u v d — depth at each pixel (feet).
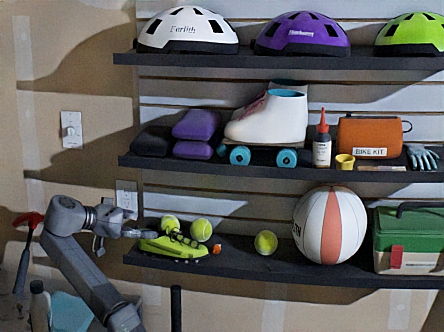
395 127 4.506
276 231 5.313
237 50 4.871
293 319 5.398
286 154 4.544
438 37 4.077
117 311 4.002
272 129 4.589
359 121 4.624
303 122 4.584
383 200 4.931
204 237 5.283
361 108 4.918
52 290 6.099
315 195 4.702
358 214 4.526
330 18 4.606
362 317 5.136
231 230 5.475
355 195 4.686
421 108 4.722
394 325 5.023
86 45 5.869
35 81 6.130
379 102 4.855
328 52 4.379
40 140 6.194
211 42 4.709
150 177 5.718
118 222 4.758
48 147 6.168
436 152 4.558
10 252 6.539
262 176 4.580
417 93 4.724
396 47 4.208
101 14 5.774
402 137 4.520
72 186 6.119
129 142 5.821
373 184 4.938
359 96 4.915
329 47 4.379
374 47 4.461
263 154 4.968
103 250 4.817
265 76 5.203
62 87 6.022
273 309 5.464
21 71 6.179
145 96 5.640
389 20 4.786
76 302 5.821
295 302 5.373
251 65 4.520
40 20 6.026
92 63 5.868
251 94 5.267
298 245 4.711
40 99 6.134
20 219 5.992
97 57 5.841
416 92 4.726
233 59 4.567
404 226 4.404
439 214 4.494
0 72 6.277
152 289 5.925
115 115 5.842
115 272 6.060
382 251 4.388
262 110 4.655
